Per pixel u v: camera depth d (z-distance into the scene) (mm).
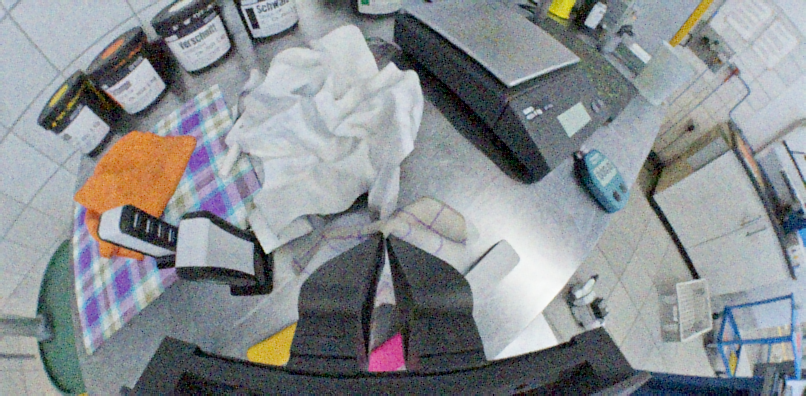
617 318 987
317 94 213
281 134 216
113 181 172
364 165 229
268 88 185
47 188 229
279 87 186
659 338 913
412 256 98
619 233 1216
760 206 504
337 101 234
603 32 411
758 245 534
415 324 66
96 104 208
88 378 107
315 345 57
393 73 253
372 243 118
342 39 278
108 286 159
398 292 109
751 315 681
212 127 258
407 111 219
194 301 176
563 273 211
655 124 350
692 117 1029
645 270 1112
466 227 218
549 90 247
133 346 142
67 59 154
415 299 67
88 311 140
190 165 233
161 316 163
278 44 344
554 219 236
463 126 280
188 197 216
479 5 308
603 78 363
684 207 1045
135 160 217
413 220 211
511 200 242
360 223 208
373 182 184
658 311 991
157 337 153
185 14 215
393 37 360
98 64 170
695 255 1024
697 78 849
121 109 279
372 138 248
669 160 1353
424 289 70
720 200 771
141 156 223
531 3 534
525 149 237
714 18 545
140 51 212
